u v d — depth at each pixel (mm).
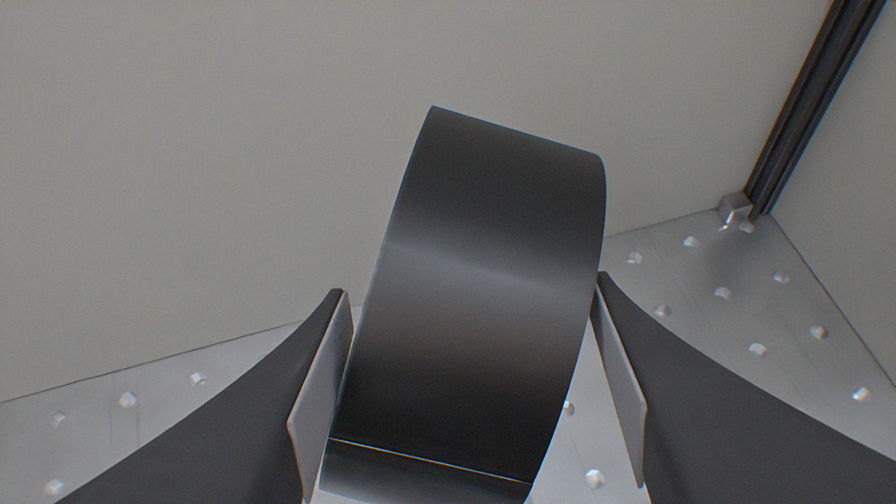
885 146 440
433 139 174
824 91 469
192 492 107
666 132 482
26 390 506
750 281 542
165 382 513
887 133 435
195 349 528
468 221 160
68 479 475
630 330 145
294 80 356
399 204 159
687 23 404
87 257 415
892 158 437
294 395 134
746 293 536
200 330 509
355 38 347
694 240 570
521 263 158
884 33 418
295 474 128
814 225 527
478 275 156
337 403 158
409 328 154
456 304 155
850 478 98
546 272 158
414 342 154
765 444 107
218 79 343
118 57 318
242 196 412
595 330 171
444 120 184
